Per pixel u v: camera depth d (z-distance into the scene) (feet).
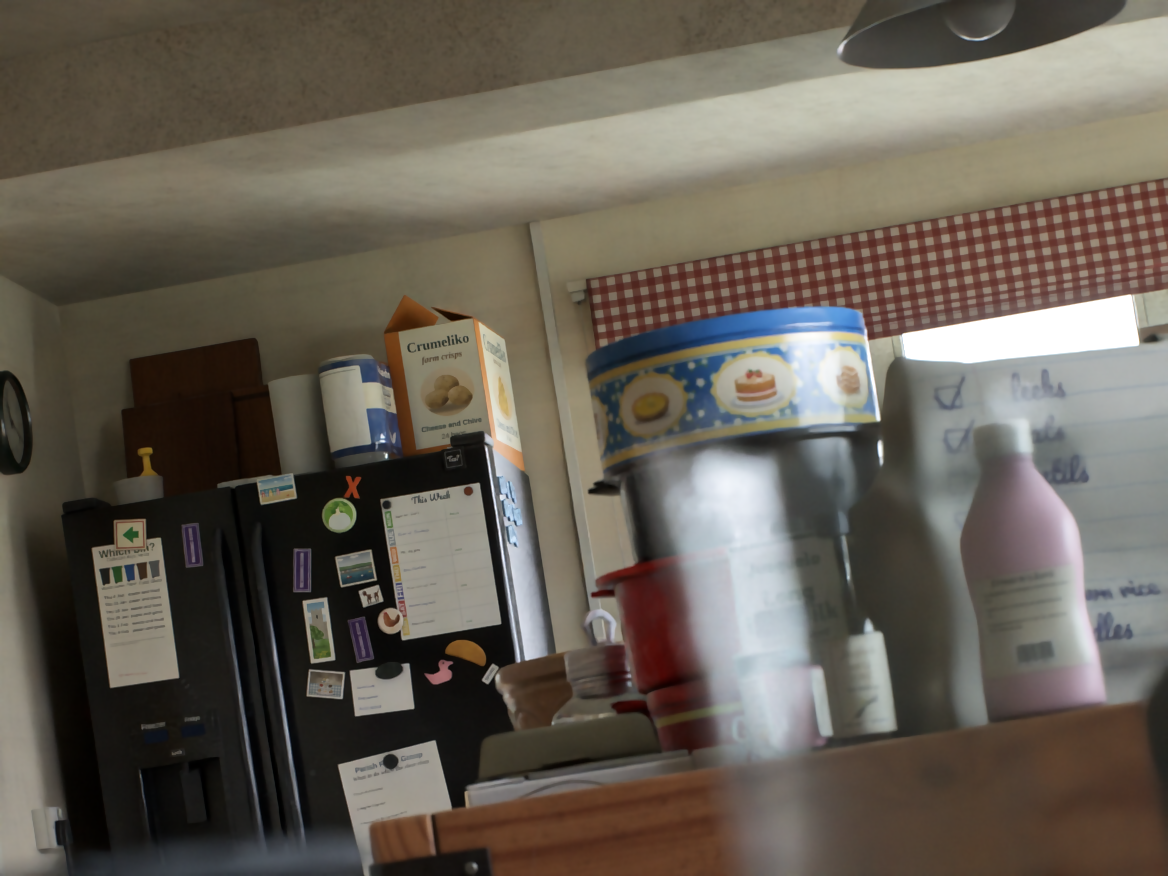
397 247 26.108
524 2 17.590
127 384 26.311
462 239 26.052
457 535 23.534
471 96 17.641
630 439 10.007
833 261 25.521
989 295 25.287
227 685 23.682
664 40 17.498
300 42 17.719
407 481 23.593
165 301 26.303
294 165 18.596
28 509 24.577
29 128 17.869
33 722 23.791
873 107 23.807
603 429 10.141
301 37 17.720
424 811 23.483
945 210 25.633
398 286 26.095
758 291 25.564
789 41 17.521
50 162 17.849
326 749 23.583
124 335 26.329
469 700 23.481
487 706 23.465
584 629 10.687
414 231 25.646
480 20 17.613
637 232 25.898
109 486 26.295
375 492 23.616
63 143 17.845
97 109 17.831
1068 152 25.544
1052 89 24.132
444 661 23.481
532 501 25.775
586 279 25.747
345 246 25.807
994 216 25.405
